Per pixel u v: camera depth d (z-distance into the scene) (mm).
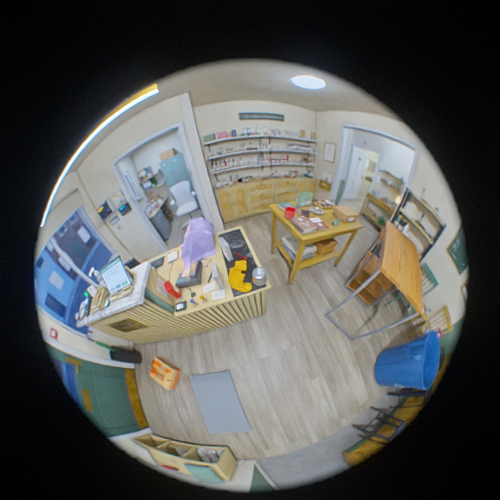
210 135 1150
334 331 1181
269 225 2380
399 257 512
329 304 1376
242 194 2129
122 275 433
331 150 1392
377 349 896
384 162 1001
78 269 565
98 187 589
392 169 917
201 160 1157
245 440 549
